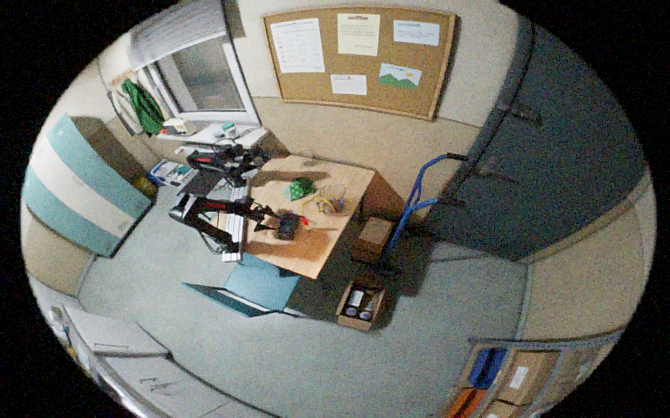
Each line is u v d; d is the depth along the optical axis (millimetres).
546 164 718
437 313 1398
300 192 1133
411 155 1042
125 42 445
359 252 1485
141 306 1442
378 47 559
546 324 952
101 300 1424
